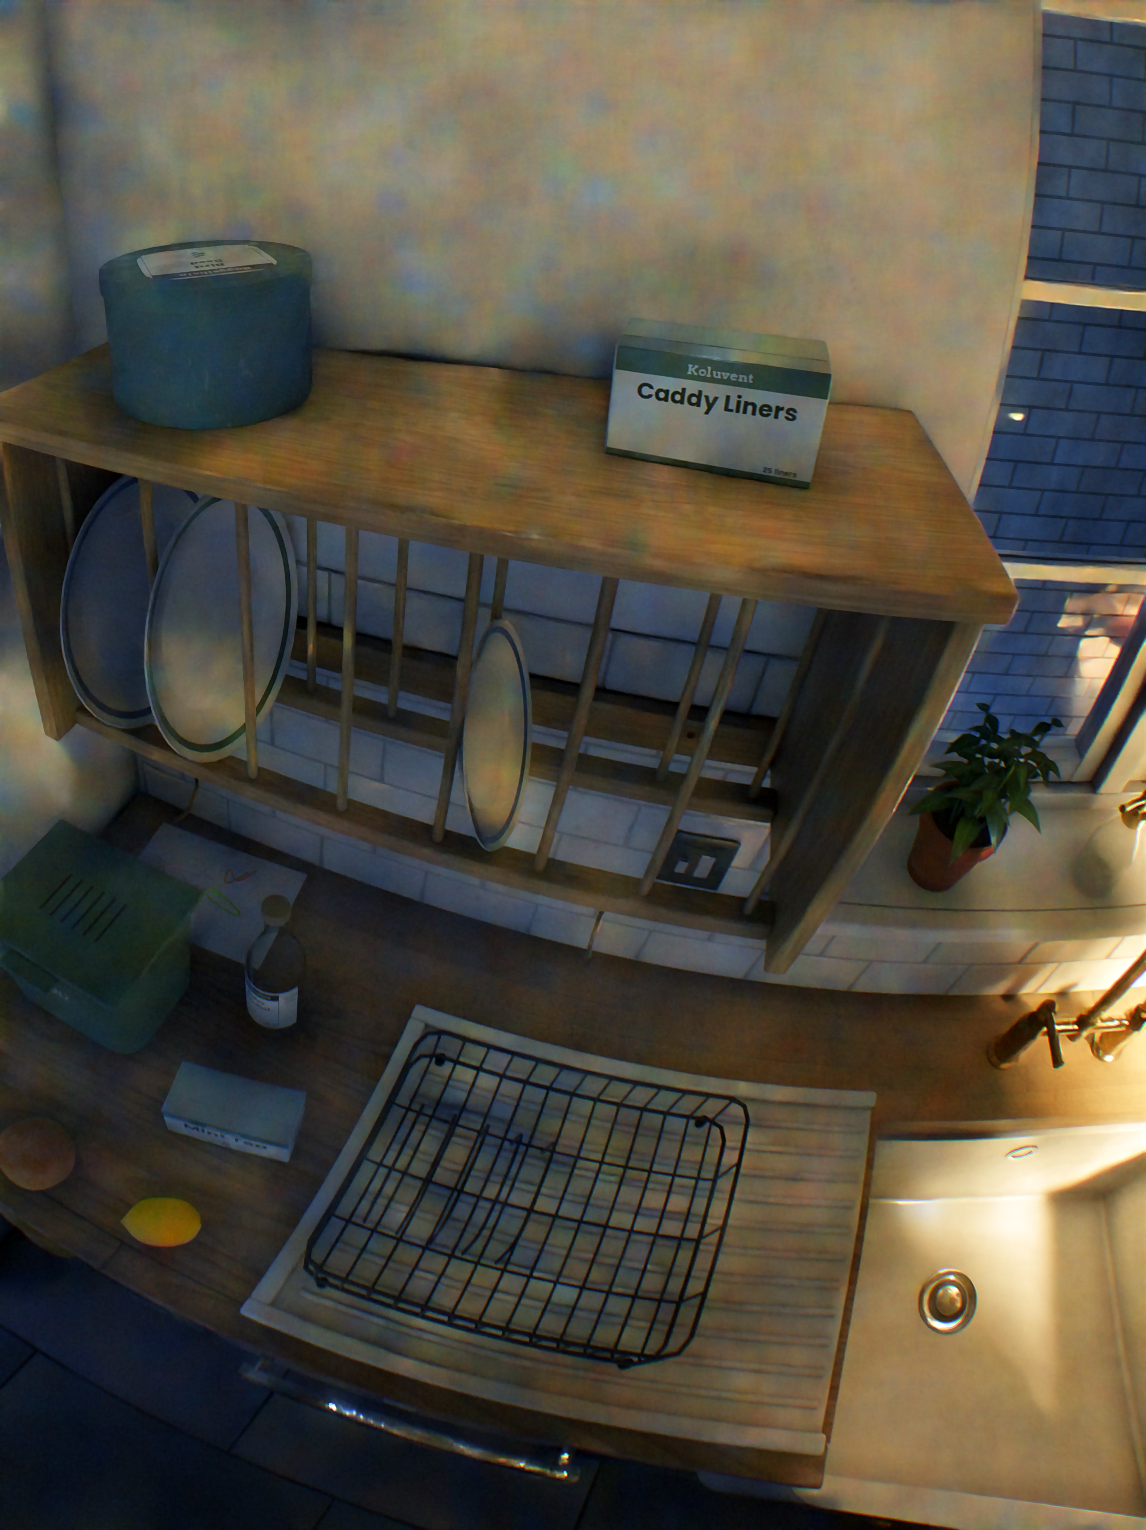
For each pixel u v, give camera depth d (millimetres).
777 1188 334
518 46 589
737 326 543
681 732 602
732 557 350
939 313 447
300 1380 514
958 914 450
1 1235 821
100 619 712
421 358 702
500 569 609
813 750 454
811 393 386
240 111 741
